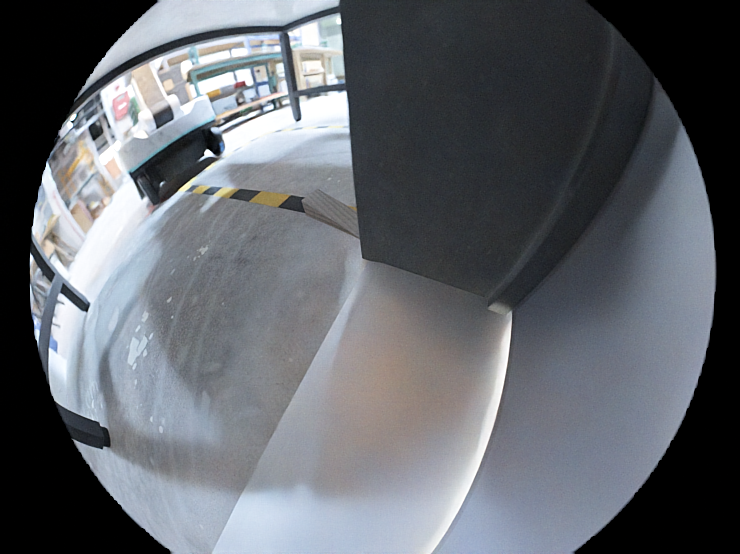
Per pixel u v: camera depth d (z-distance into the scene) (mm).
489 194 143
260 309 251
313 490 116
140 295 263
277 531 73
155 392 153
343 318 241
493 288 225
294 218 365
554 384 91
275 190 442
